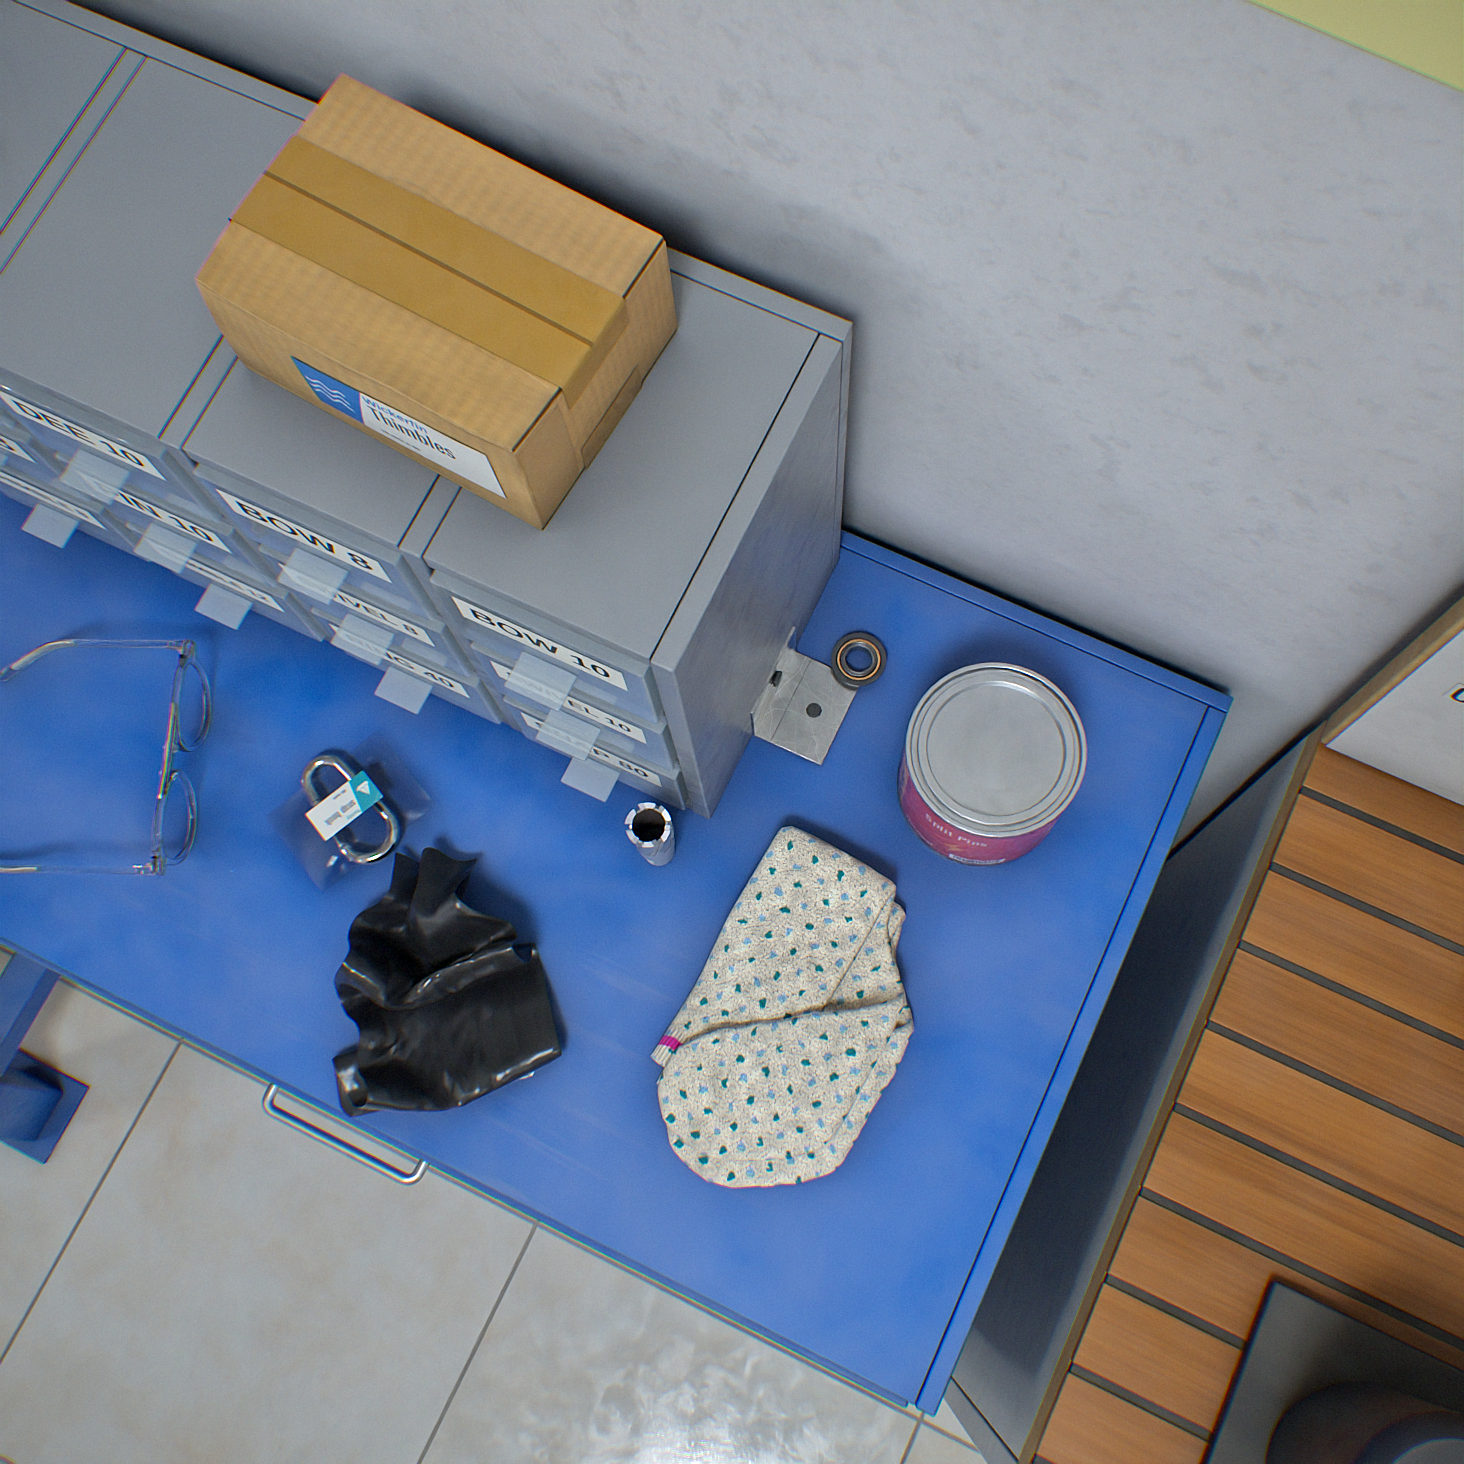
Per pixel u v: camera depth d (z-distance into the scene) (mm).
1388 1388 832
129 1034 1835
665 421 752
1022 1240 1252
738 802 1009
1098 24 569
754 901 964
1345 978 929
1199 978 1009
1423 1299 880
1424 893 942
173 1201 1783
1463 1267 884
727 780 1003
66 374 768
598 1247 952
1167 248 665
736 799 1010
